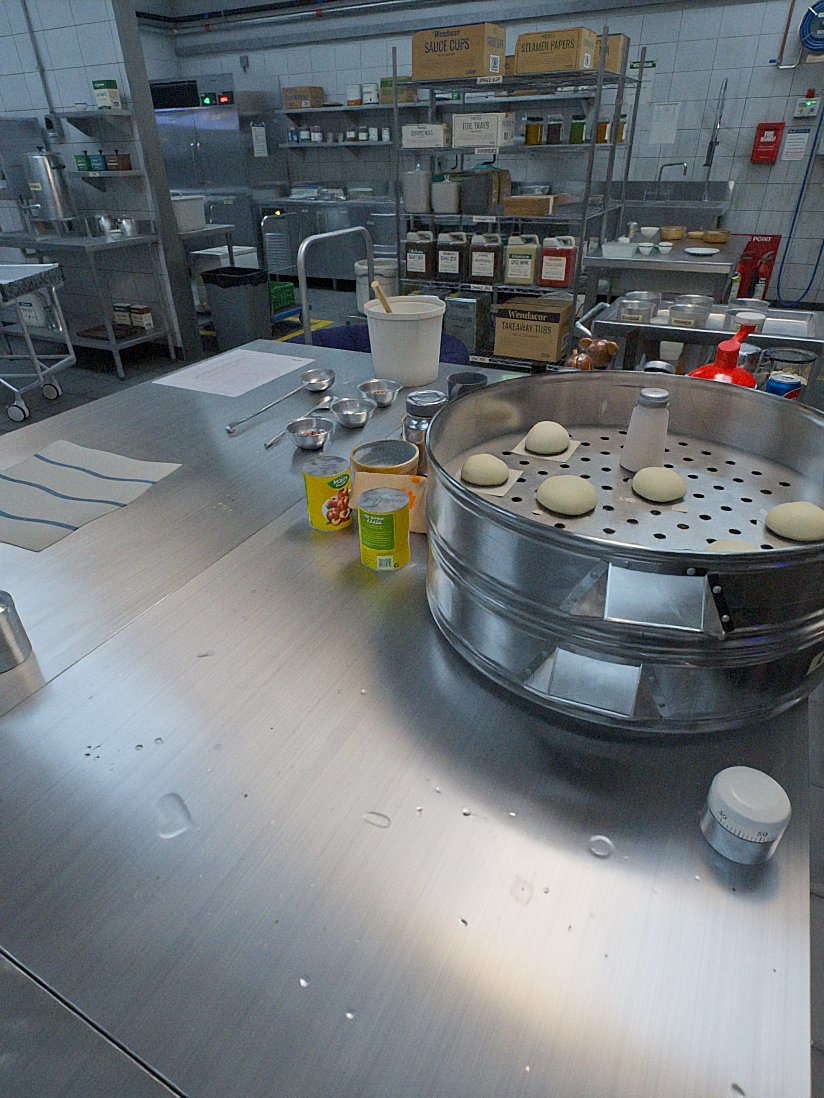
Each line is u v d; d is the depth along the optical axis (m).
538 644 0.660
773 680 0.640
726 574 0.554
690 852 0.562
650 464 0.855
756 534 0.731
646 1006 0.463
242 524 1.071
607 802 0.606
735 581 0.558
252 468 1.258
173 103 6.749
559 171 5.960
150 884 0.548
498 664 0.715
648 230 3.988
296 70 6.654
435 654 0.787
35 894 0.543
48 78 4.135
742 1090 0.421
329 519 1.033
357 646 0.803
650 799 0.608
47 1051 0.448
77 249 3.920
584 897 0.531
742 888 0.534
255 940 0.507
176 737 0.685
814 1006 1.147
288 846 0.575
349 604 0.877
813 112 4.912
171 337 4.643
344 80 6.476
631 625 0.552
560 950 0.496
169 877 0.553
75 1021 0.463
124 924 0.520
